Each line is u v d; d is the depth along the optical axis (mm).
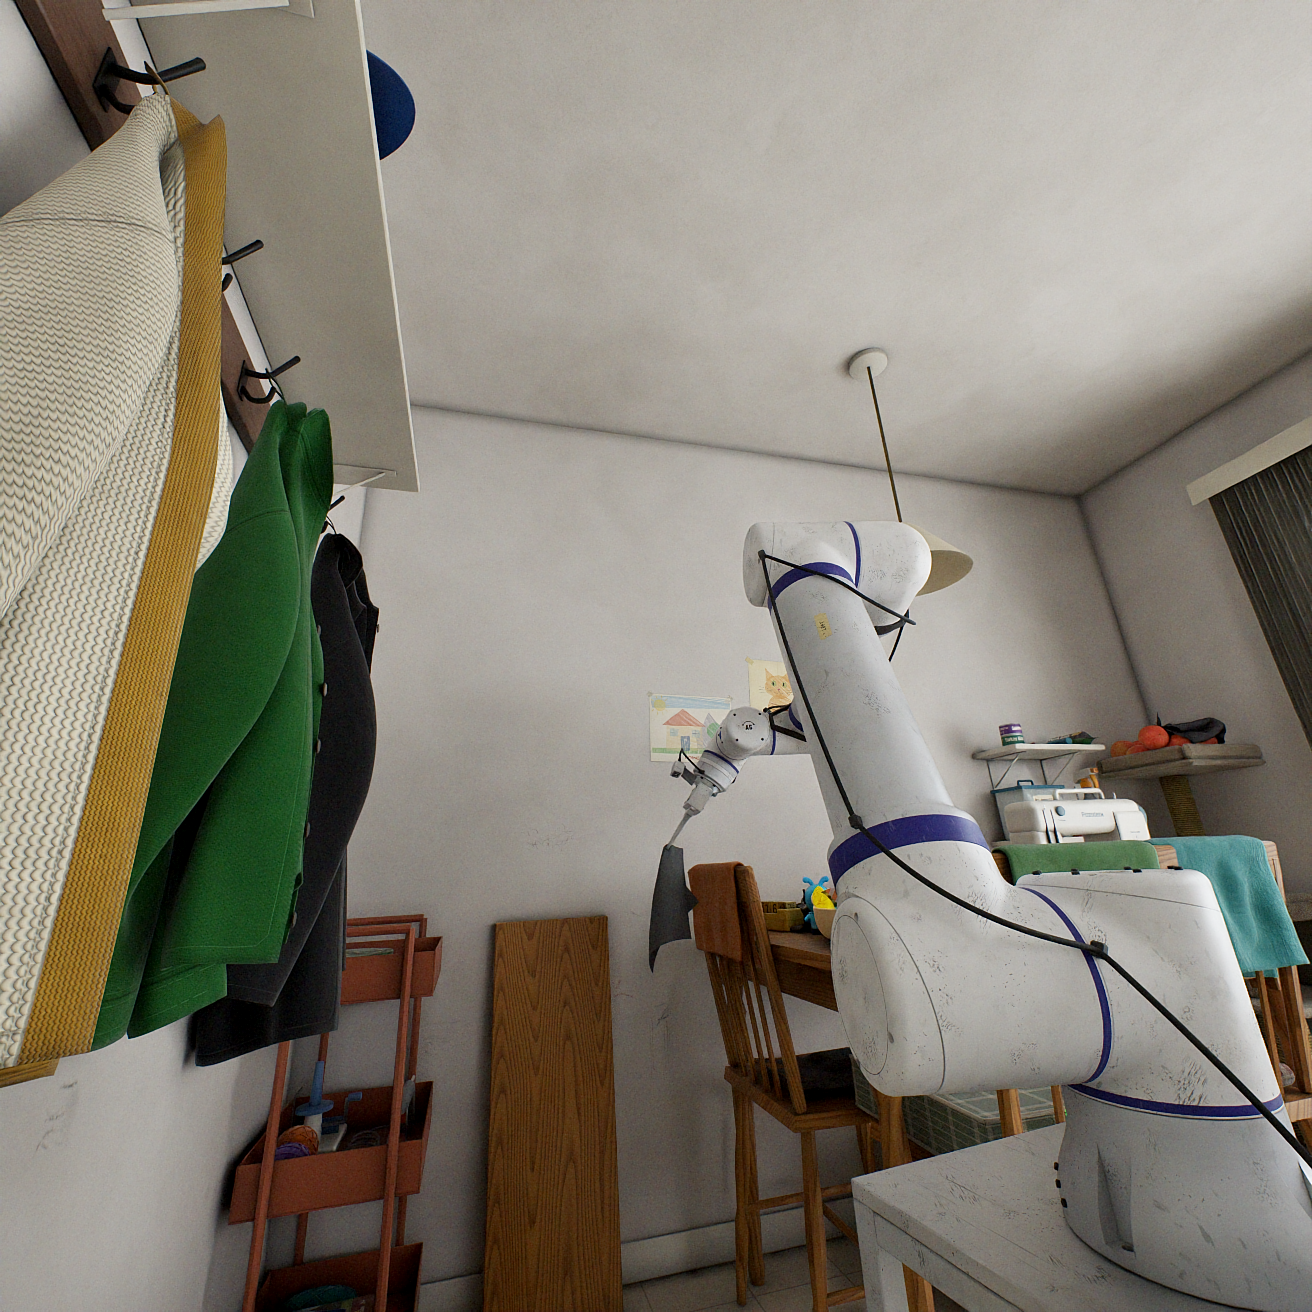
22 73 502
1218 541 2338
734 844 1918
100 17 564
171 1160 868
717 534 2302
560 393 2132
